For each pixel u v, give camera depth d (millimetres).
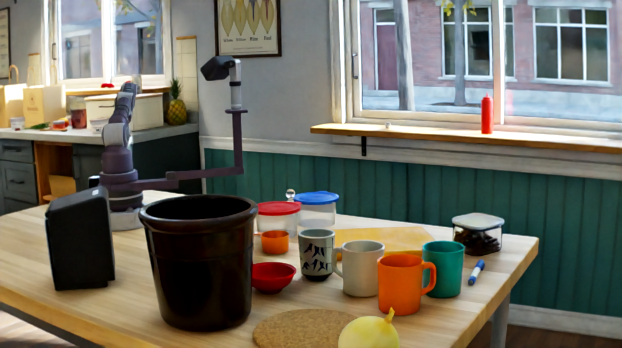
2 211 4201
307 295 1213
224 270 1020
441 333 1014
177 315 1037
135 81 3665
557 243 2782
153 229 1005
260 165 3635
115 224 1686
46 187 3947
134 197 1719
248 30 3522
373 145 3236
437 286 1160
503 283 1228
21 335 2932
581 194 2681
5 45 4909
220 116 3741
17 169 3984
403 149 3129
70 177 3742
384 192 3238
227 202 1155
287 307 1156
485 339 2829
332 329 1031
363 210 3323
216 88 3721
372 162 3245
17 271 1353
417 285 1091
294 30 3363
